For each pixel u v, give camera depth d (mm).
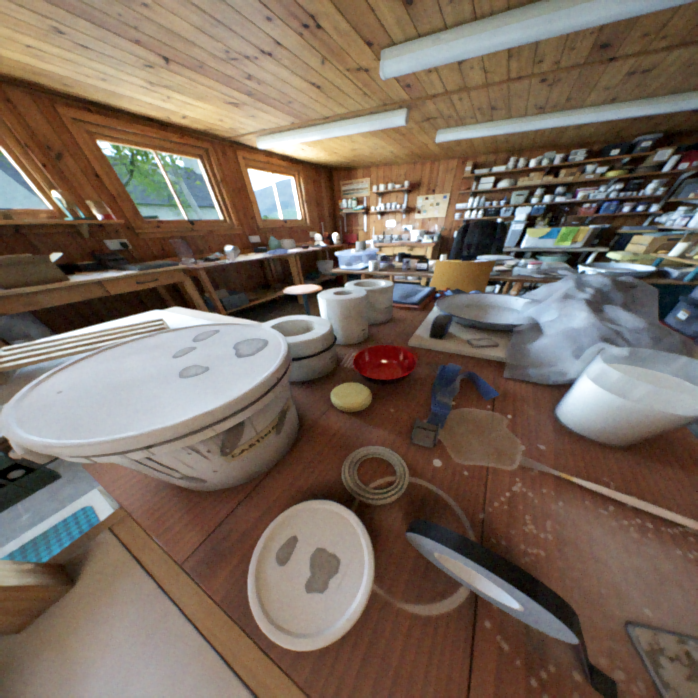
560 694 146
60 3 840
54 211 1606
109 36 992
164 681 199
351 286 646
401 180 3359
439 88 1398
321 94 1461
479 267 1473
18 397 187
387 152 2744
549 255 2870
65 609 241
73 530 680
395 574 199
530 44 1046
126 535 300
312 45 1047
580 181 2501
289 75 1266
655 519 226
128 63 1164
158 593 249
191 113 1716
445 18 909
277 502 255
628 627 166
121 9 865
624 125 1967
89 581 260
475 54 985
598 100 1547
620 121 1885
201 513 249
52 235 1603
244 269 2945
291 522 195
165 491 272
